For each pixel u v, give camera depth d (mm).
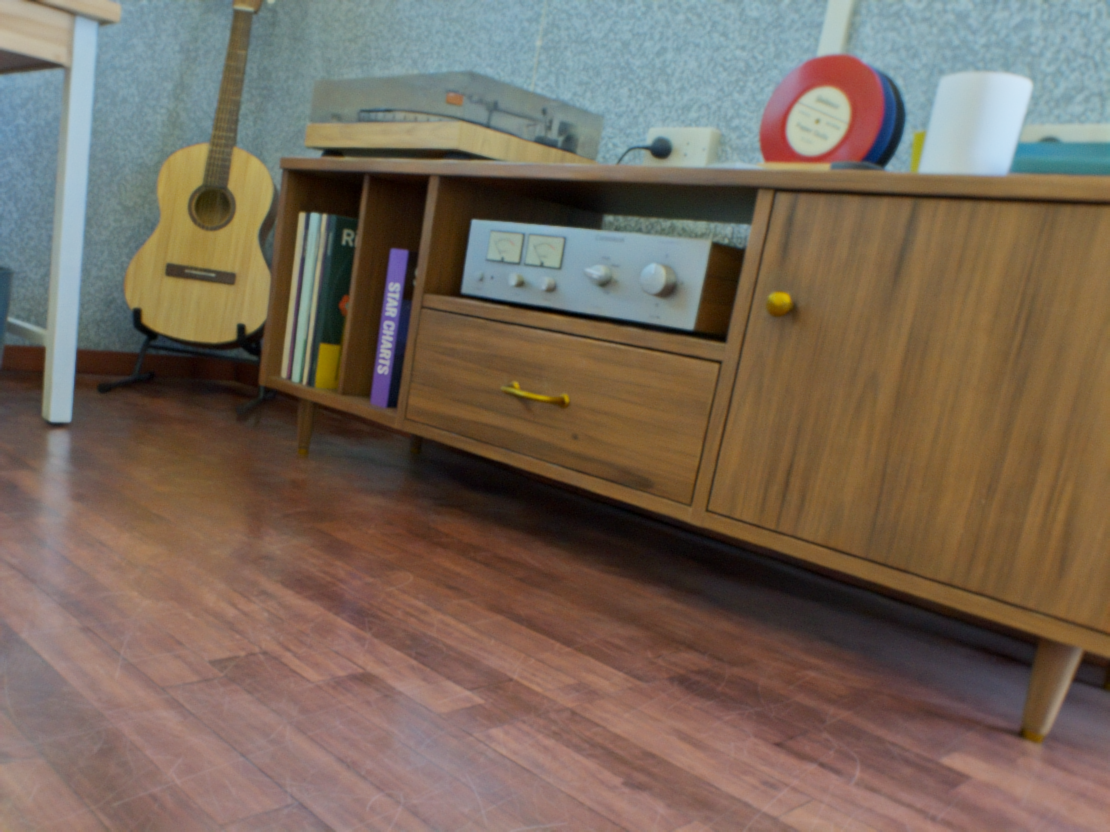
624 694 1000
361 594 1185
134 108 2517
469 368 1544
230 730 805
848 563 1118
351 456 2027
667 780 830
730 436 1219
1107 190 916
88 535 1256
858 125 1316
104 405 2191
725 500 1227
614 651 1119
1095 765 997
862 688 1118
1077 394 947
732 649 1186
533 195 1675
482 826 718
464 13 2168
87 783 698
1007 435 993
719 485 1233
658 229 1829
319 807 711
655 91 1823
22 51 1678
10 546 1171
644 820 760
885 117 1325
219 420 2217
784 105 1391
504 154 1640
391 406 1764
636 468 1323
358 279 1792
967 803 870
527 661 1050
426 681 960
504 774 799
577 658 1080
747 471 1204
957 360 1024
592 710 949
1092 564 944
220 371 2861
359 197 1995
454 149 1586
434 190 1585
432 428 1613
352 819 702
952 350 1027
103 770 718
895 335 1069
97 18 1732
